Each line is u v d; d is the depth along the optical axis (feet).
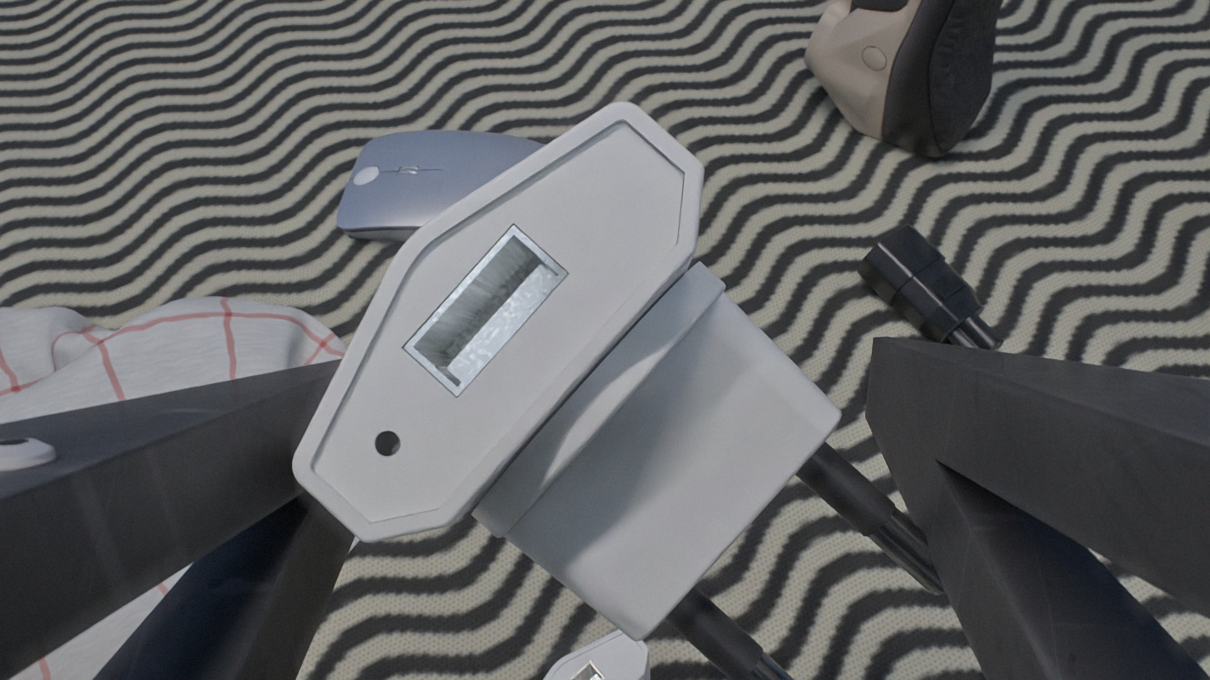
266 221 1.420
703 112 1.516
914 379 0.290
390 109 1.559
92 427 0.208
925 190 1.390
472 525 1.108
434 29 1.682
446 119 1.537
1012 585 0.243
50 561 0.166
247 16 1.734
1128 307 1.246
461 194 1.325
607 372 0.246
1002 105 1.490
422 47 1.653
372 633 1.037
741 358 0.275
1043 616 0.235
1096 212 1.348
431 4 1.727
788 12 1.660
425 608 1.051
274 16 1.730
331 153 1.502
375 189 1.356
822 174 1.420
